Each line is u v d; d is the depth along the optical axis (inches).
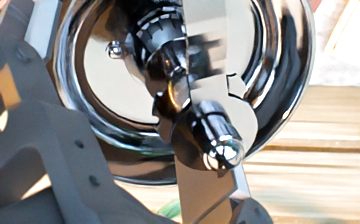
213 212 6.82
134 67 8.13
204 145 6.32
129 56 8.19
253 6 8.46
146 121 8.96
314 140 25.20
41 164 4.92
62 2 7.03
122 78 8.51
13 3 6.31
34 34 5.82
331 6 25.46
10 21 5.99
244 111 6.60
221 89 6.39
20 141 4.64
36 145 4.51
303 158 24.08
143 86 8.58
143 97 8.75
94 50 8.20
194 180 7.40
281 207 22.09
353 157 23.97
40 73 5.29
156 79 7.83
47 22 6.21
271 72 8.70
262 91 8.82
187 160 6.72
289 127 25.64
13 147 4.67
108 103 8.65
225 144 6.19
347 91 27.42
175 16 8.49
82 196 4.13
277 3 8.06
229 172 6.93
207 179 7.19
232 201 6.75
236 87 7.10
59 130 4.50
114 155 8.50
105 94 8.57
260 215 6.44
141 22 8.12
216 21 5.62
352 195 22.37
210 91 6.36
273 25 8.38
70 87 8.03
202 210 6.89
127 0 7.98
